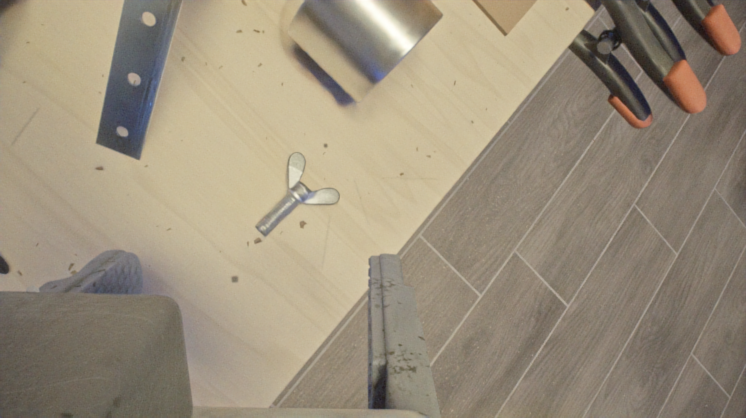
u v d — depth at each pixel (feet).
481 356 2.904
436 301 2.846
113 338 0.173
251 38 0.912
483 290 2.958
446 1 1.068
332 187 0.933
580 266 3.226
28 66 0.781
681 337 3.468
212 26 0.890
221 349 0.834
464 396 2.838
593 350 3.187
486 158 3.071
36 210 0.763
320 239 0.914
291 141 0.916
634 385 3.273
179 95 0.857
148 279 0.808
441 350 2.825
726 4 4.085
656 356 3.367
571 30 1.182
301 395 2.528
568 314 3.150
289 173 0.883
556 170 3.246
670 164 3.621
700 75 3.856
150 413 0.178
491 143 3.095
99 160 0.802
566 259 3.193
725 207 3.780
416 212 0.986
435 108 1.028
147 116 0.769
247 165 0.884
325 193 0.901
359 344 2.663
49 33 0.797
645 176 3.518
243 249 0.865
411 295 0.443
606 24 3.559
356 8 0.755
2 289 0.735
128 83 0.736
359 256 0.936
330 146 0.941
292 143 0.916
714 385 3.533
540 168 3.204
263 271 0.872
